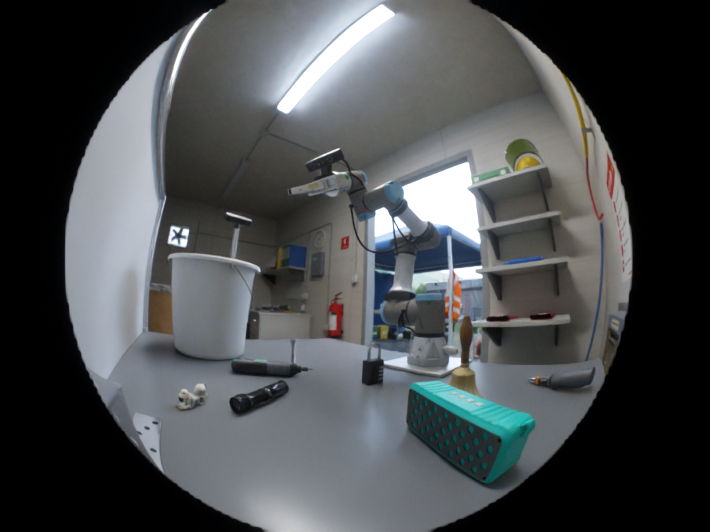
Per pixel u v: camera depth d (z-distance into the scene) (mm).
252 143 2270
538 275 1208
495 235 1433
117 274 336
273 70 1357
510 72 1077
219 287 562
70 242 100
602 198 630
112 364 248
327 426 282
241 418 268
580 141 718
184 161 2440
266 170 2842
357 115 1895
